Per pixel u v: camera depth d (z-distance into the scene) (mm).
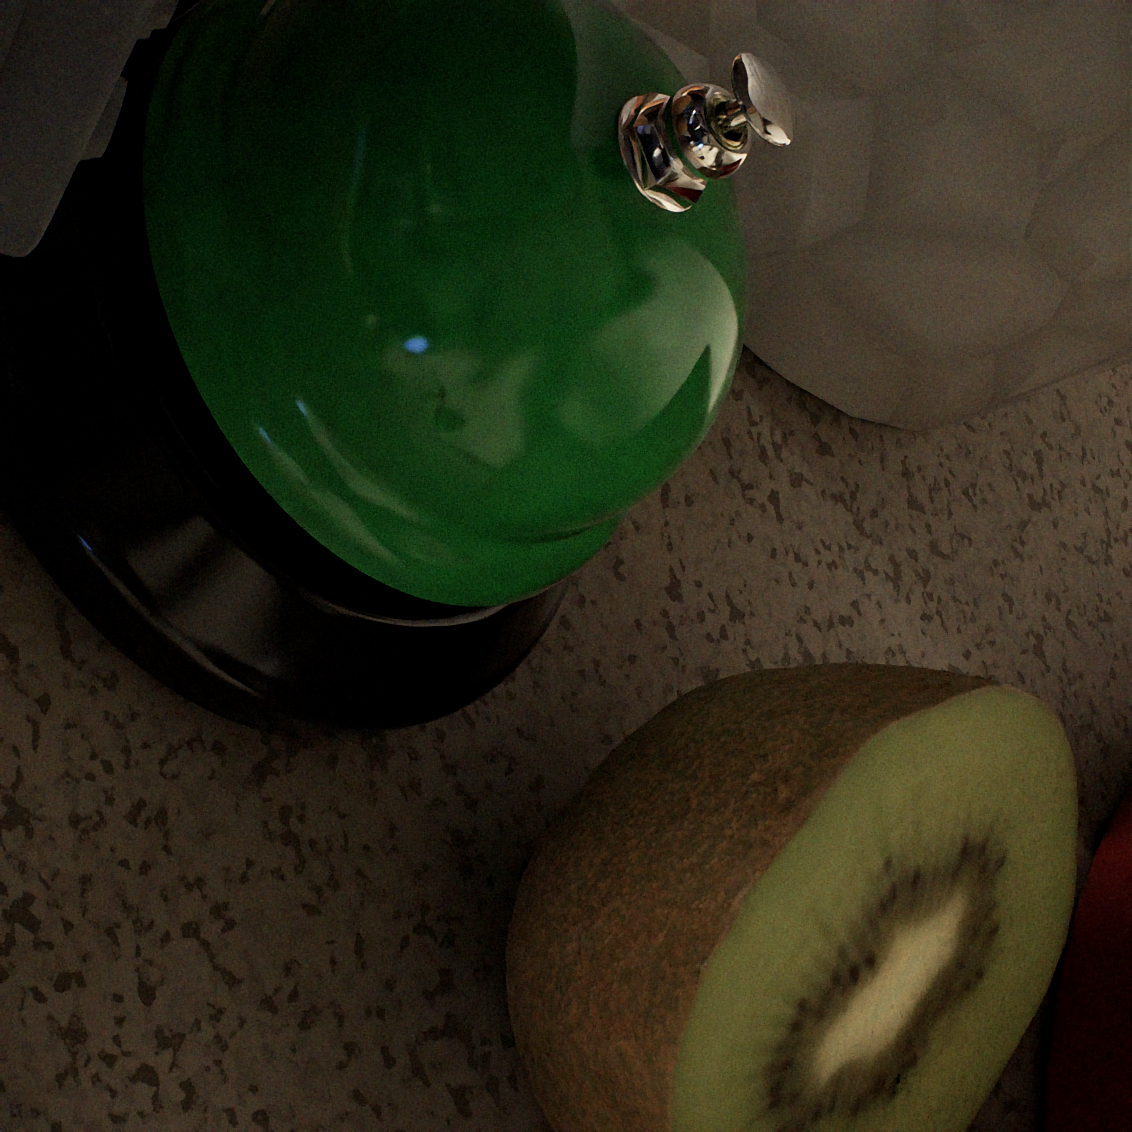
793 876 207
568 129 199
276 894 218
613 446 205
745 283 218
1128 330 285
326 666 216
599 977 209
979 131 258
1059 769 234
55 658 207
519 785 245
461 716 242
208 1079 207
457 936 233
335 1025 219
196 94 203
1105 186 259
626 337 202
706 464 282
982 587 319
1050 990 306
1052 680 326
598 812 219
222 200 200
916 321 282
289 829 222
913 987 225
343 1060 219
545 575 219
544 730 250
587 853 217
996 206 264
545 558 219
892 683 221
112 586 205
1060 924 243
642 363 204
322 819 225
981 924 231
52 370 202
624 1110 207
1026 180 261
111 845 206
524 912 221
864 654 295
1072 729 326
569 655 256
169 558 206
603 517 214
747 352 294
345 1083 218
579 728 254
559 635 256
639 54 210
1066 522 340
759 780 211
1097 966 302
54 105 75
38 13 70
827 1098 220
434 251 194
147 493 204
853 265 276
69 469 203
